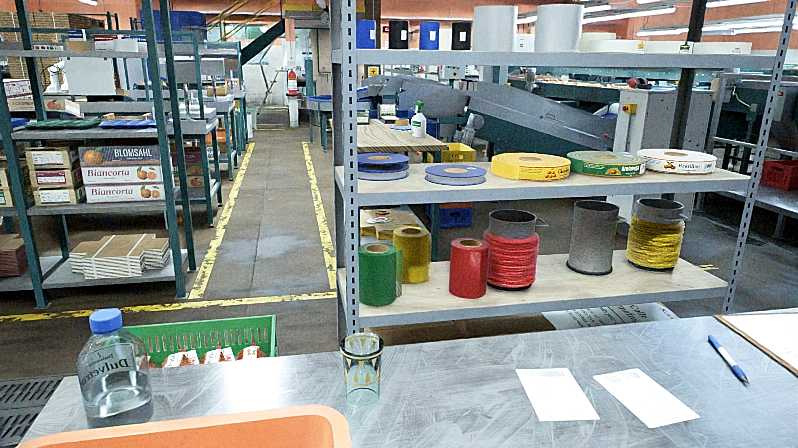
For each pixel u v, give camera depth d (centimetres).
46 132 273.9
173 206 295.0
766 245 412.9
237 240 408.4
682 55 174.1
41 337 265.9
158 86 275.9
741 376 79.6
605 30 1631.4
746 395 76.0
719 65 177.9
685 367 82.7
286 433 52.0
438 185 177.1
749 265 372.0
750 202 196.5
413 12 1503.6
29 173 282.1
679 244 217.4
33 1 1676.6
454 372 80.6
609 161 194.0
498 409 72.3
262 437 51.6
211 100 597.6
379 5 1018.6
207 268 354.2
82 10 1710.0
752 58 179.6
